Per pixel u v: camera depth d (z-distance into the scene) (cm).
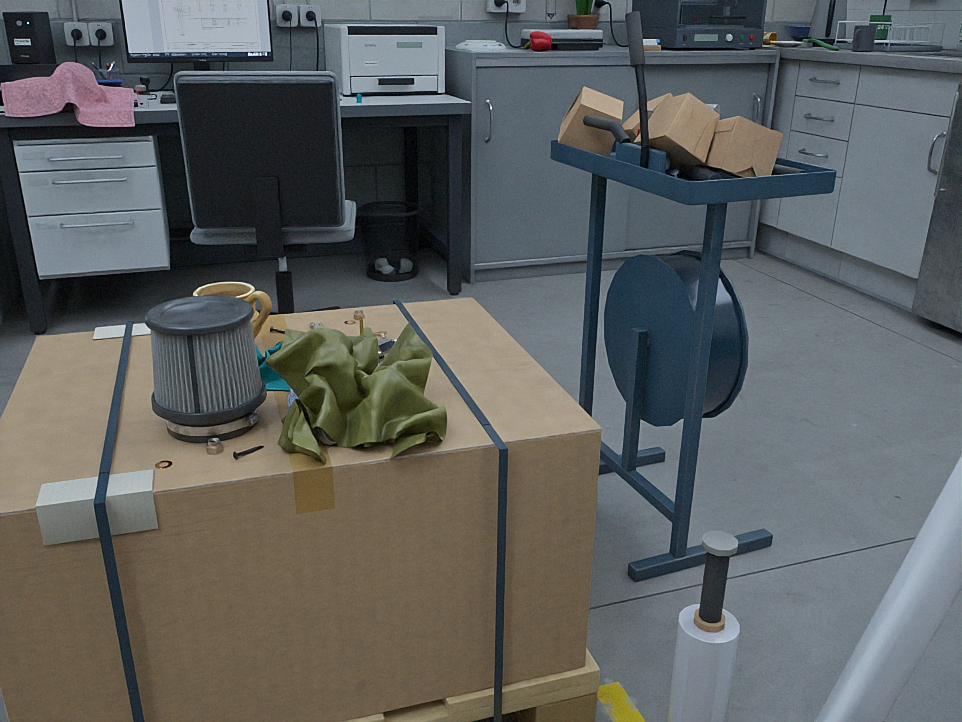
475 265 353.8
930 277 304.3
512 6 376.0
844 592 169.3
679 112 151.5
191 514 100.7
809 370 273.7
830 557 180.1
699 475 211.4
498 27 381.8
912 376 269.9
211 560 103.7
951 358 284.2
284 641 111.1
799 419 240.8
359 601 112.3
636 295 180.1
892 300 336.0
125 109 277.6
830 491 204.9
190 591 104.3
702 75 359.0
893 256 324.5
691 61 351.5
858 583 172.0
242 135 231.3
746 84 367.0
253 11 331.1
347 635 113.7
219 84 224.8
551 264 366.5
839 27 375.5
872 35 331.5
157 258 300.0
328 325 149.7
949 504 82.6
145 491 97.4
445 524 112.0
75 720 106.0
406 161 382.7
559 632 124.9
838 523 192.1
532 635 123.5
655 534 187.5
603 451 196.2
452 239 332.7
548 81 336.2
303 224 244.4
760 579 173.0
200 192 237.0
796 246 386.0
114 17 333.8
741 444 226.7
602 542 184.5
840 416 242.8
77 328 303.5
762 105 373.2
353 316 154.2
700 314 155.1
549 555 119.1
